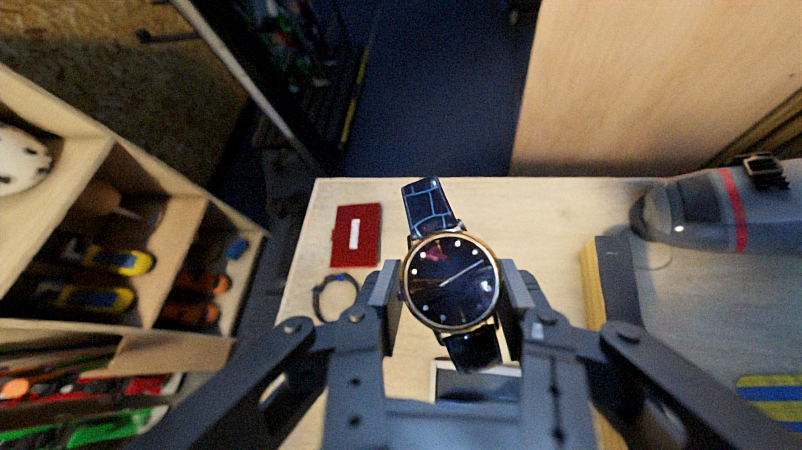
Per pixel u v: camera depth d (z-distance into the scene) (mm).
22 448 987
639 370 71
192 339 1206
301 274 496
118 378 1185
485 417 63
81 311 1046
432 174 1653
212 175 1827
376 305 102
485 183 508
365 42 2277
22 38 1110
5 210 855
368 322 92
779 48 733
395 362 412
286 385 93
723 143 1007
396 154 1758
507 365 387
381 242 495
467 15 2204
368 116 1927
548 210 468
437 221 124
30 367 797
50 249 955
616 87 856
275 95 1073
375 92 2020
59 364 864
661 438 75
